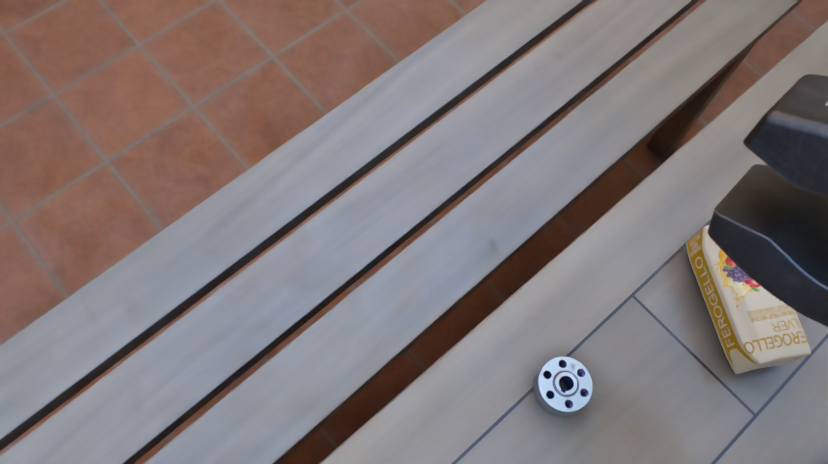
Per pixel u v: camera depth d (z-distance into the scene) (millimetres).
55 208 1321
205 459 732
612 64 970
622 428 472
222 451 736
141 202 1335
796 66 605
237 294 806
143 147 1383
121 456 728
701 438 472
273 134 1412
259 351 782
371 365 781
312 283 816
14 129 1384
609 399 479
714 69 975
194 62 1471
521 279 1315
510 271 1320
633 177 1418
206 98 1437
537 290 508
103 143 1382
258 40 1503
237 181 864
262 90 1453
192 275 812
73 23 1494
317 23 1531
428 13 1559
